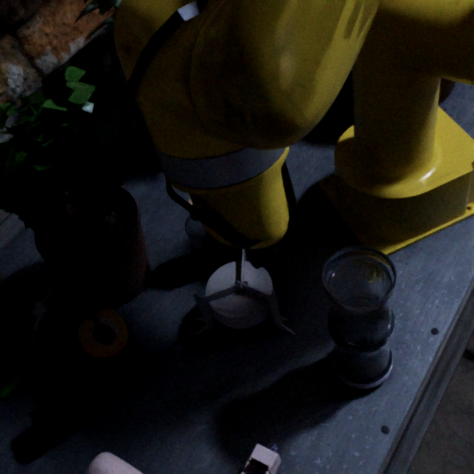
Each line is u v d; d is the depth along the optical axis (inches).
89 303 28.53
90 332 26.22
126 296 27.74
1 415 25.90
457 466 54.12
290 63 11.13
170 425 24.46
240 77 11.18
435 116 24.35
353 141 27.66
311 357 25.19
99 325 26.27
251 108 11.39
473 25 19.06
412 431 46.68
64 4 33.55
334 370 24.27
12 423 25.61
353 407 23.71
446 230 27.74
